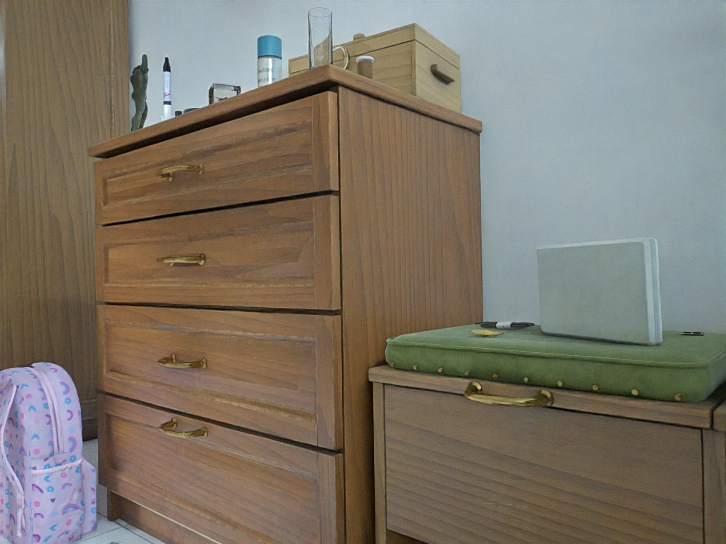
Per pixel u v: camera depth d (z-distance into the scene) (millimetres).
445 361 756
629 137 976
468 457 738
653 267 698
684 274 923
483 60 1155
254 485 941
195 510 1053
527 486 686
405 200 957
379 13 1329
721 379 631
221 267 999
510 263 1120
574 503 650
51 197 1843
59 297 1856
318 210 840
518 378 691
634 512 608
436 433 770
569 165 1043
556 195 1059
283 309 920
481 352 725
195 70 1816
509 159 1120
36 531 1136
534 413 680
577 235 1035
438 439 768
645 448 601
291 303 879
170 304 1139
